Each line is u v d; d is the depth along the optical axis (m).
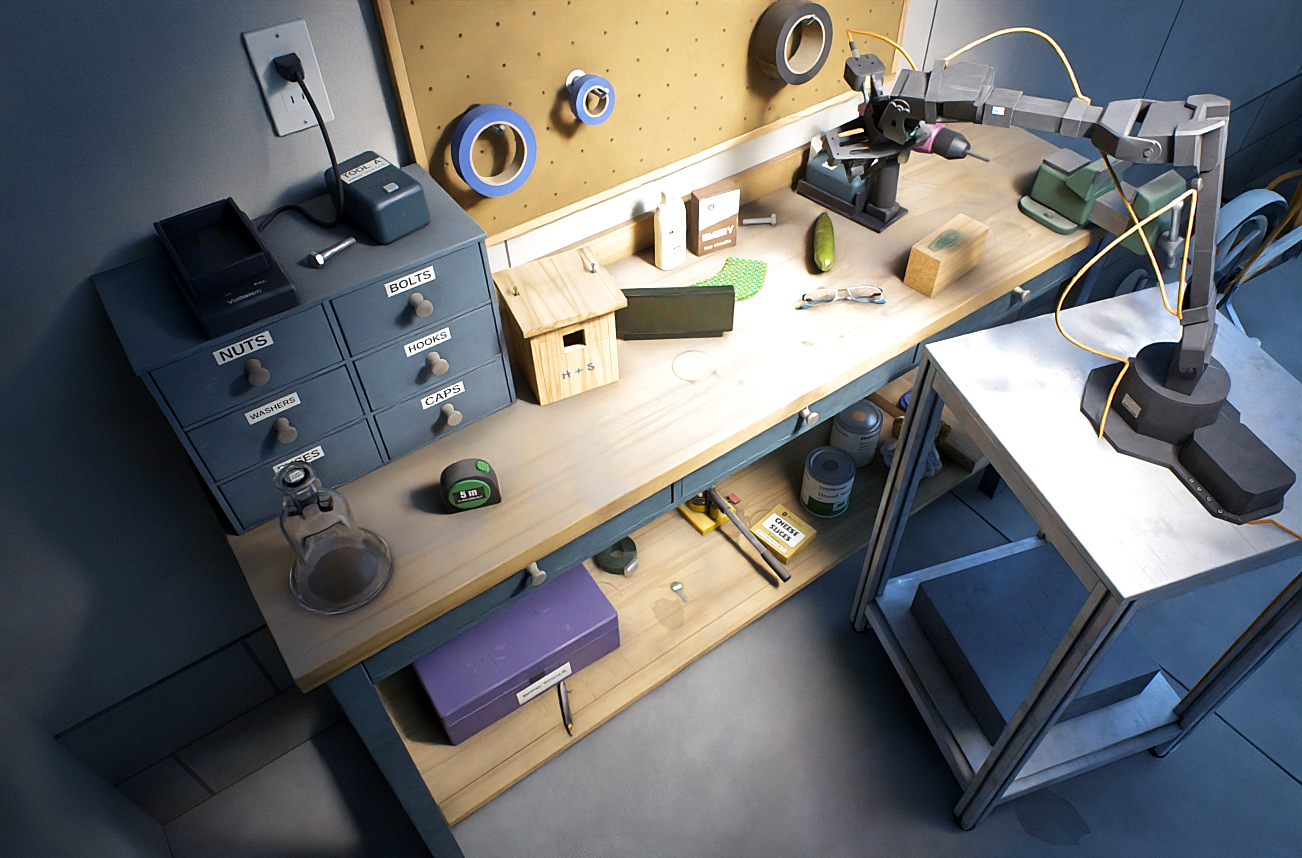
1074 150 2.264
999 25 1.770
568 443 1.234
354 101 1.100
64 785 1.378
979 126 1.780
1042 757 1.646
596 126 1.307
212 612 1.475
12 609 1.250
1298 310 2.695
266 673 1.638
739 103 1.448
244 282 0.959
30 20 0.872
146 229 1.047
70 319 1.057
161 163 1.013
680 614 1.795
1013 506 2.219
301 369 1.037
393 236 1.047
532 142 1.191
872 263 1.495
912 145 1.265
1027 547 1.955
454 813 1.543
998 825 1.713
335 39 1.043
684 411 1.273
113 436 1.181
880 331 1.381
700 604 1.810
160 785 1.653
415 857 1.687
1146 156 1.020
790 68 1.370
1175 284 1.475
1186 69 2.359
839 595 2.053
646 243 1.523
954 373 1.343
